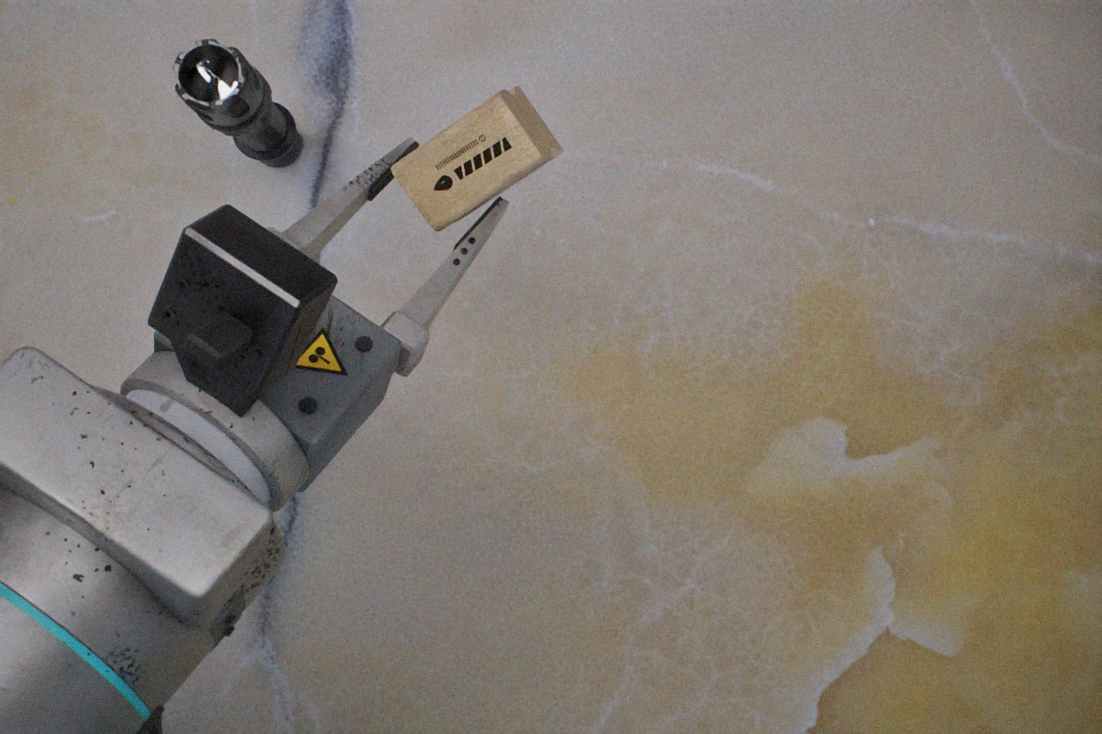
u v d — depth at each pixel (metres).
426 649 0.712
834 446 0.718
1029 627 0.713
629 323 0.722
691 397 0.719
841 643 0.713
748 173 0.726
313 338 0.472
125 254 0.723
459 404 0.719
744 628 0.713
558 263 0.723
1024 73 0.729
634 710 0.711
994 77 0.729
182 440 0.420
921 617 0.713
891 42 0.730
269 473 0.452
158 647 0.410
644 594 0.714
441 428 0.718
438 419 0.719
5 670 0.379
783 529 0.716
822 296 0.722
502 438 0.718
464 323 0.721
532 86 0.728
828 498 0.717
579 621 0.713
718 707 0.711
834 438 0.718
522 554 0.715
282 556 0.453
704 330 0.721
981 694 0.711
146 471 0.396
